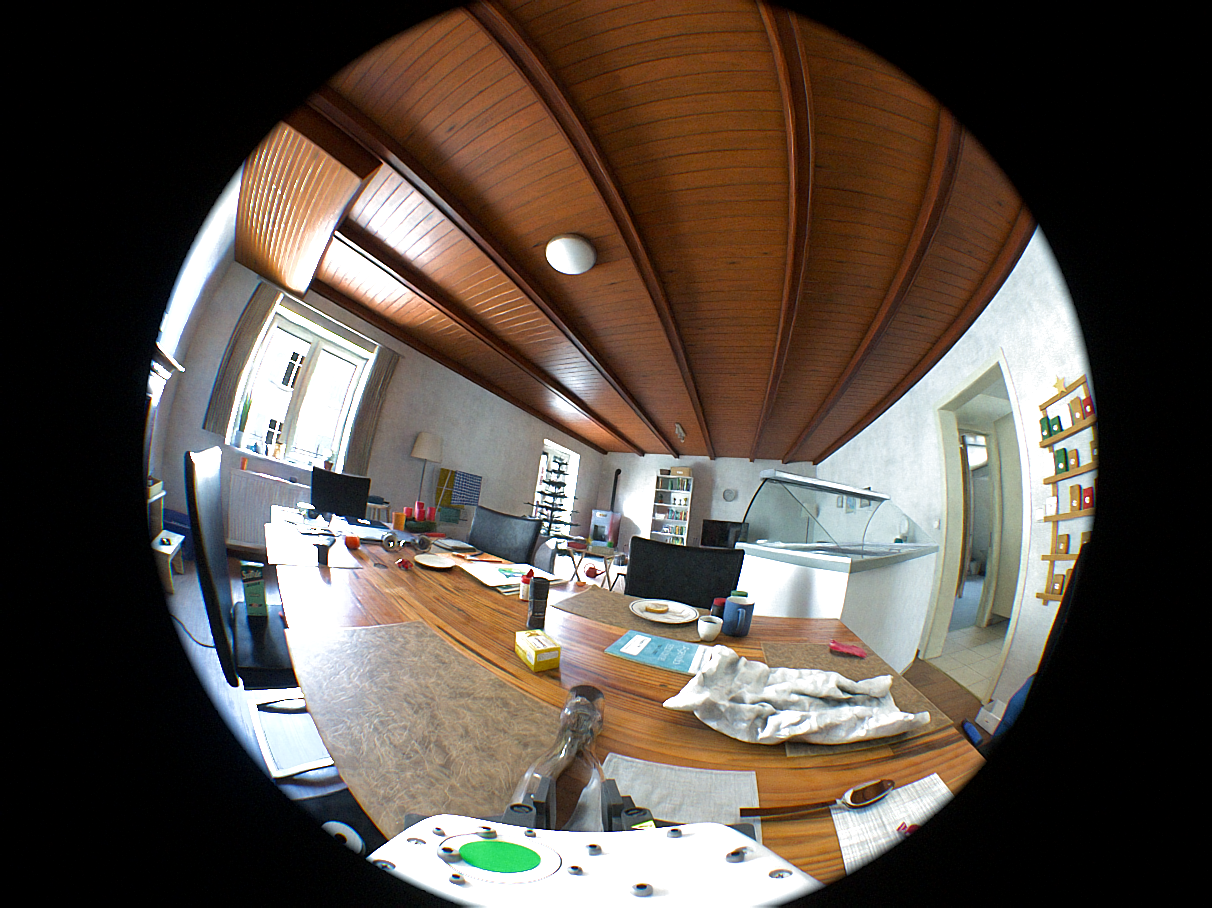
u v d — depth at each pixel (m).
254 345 0.820
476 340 2.484
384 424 2.269
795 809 0.084
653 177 0.880
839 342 1.701
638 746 0.232
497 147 0.693
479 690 0.290
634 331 2.181
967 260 0.480
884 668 0.309
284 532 0.475
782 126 0.466
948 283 0.709
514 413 4.153
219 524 0.221
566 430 5.353
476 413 3.465
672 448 5.716
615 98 0.493
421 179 0.715
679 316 1.908
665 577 0.974
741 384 2.755
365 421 1.997
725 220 1.048
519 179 0.895
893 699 0.205
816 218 0.851
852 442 3.344
